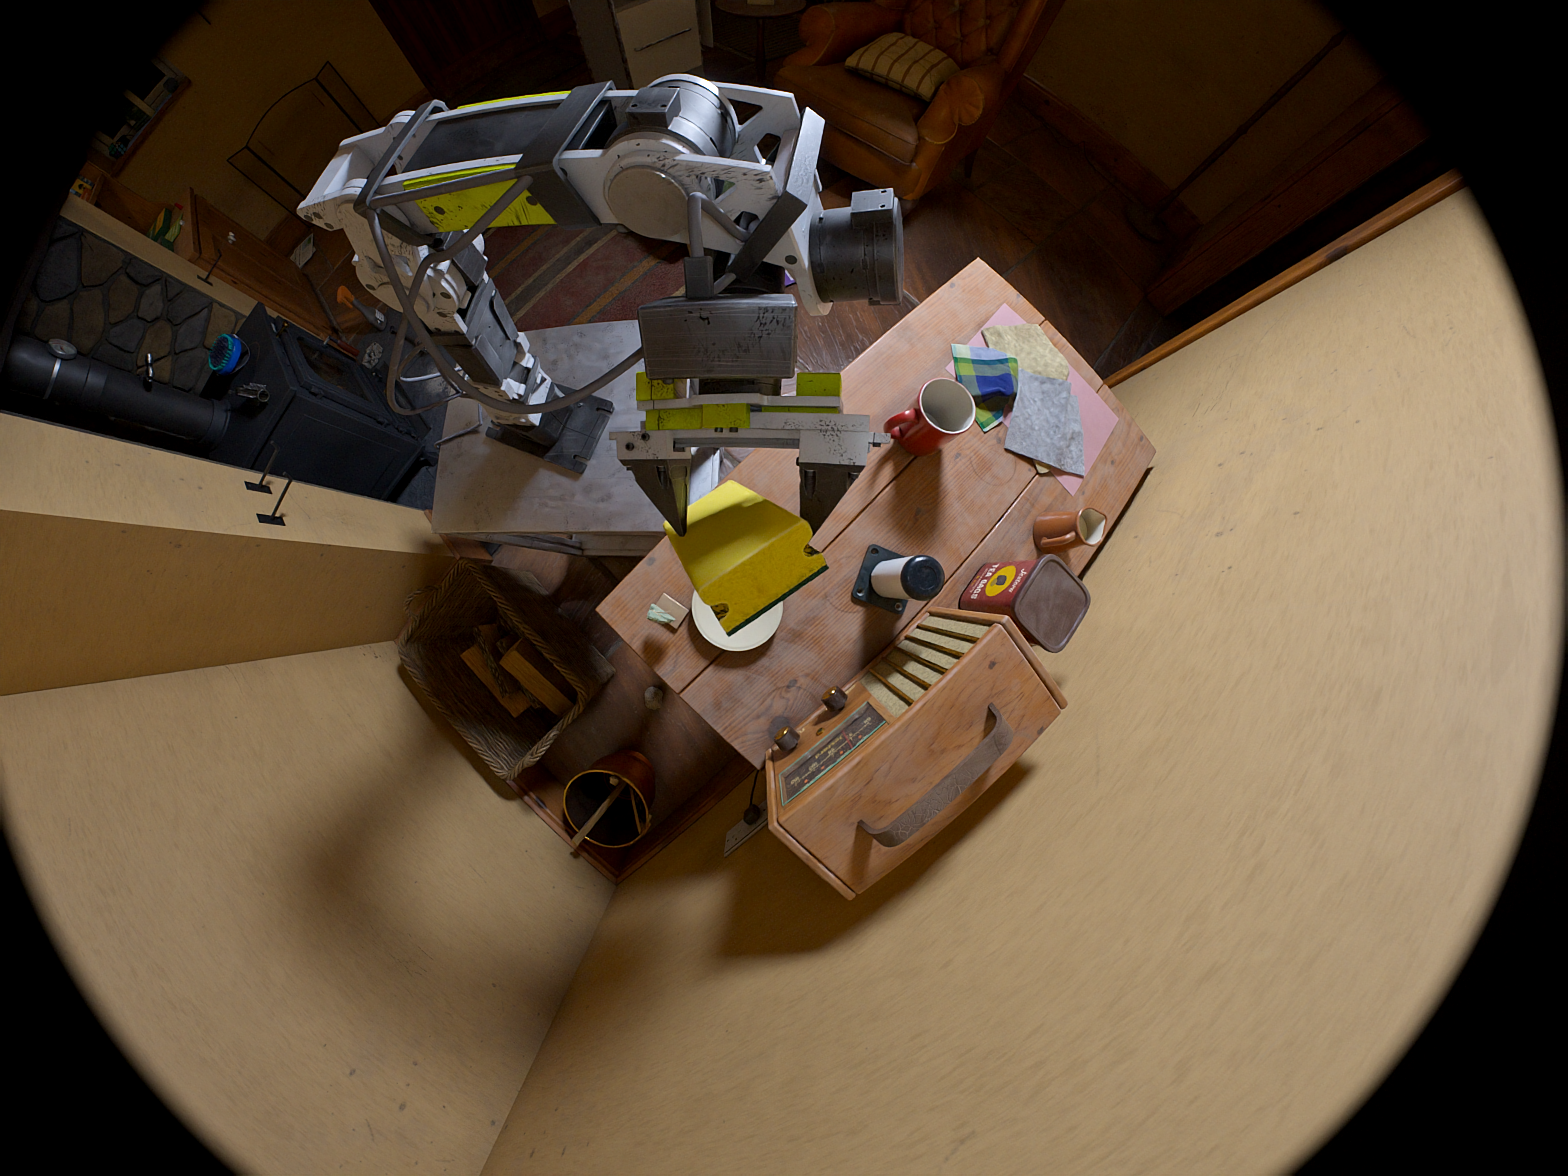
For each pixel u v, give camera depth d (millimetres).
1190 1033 89
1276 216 613
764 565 230
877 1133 148
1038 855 280
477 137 117
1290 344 340
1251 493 315
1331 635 162
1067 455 514
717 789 1088
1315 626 179
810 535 235
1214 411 464
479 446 561
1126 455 527
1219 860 152
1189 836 182
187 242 476
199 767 341
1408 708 87
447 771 890
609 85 117
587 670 1031
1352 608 152
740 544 240
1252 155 726
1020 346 525
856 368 524
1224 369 491
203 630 417
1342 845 89
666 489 271
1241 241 788
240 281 698
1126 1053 106
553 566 1246
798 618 511
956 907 300
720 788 1081
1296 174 465
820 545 514
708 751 1232
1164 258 1345
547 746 854
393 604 946
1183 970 120
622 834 1028
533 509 559
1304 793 127
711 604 226
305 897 375
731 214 144
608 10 722
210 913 223
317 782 550
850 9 694
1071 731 361
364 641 919
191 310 499
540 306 1270
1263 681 201
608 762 1072
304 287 1136
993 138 1352
